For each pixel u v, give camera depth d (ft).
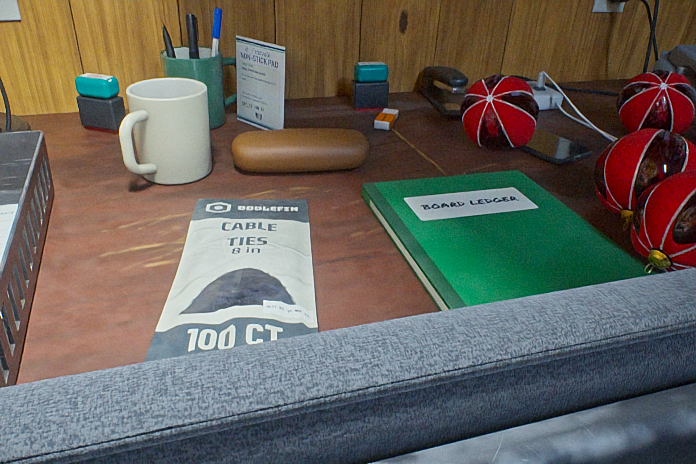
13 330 1.127
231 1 2.601
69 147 2.190
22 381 1.119
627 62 3.563
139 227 1.671
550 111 2.870
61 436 0.455
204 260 1.438
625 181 1.700
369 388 0.529
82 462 0.471
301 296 1.293
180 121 1.817
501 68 3.275
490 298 1.350
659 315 0.628
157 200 1.828
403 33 2.960
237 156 1.981
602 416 0.570
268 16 2.689
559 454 0.534
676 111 2.368
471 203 1.798
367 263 1.549
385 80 2.687
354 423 0.535
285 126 2.506
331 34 2.834
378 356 0.543
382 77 2.666
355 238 1.666
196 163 1.925
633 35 3.473
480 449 0.528
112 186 1.905
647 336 0.624
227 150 2.230
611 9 3.304
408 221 1.674
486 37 3.138
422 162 2.204
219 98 2.390
